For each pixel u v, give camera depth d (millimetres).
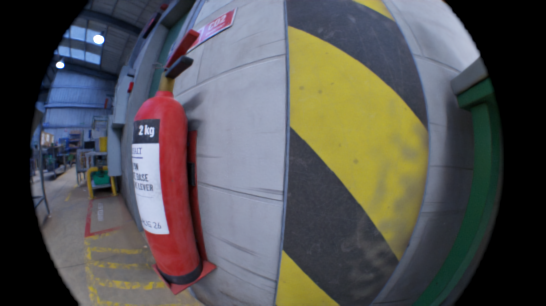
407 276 94
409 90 101
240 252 240
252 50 206
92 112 3560
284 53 181
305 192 173
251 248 226
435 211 88
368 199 137
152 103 176
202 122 267
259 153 208
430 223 91
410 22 66
